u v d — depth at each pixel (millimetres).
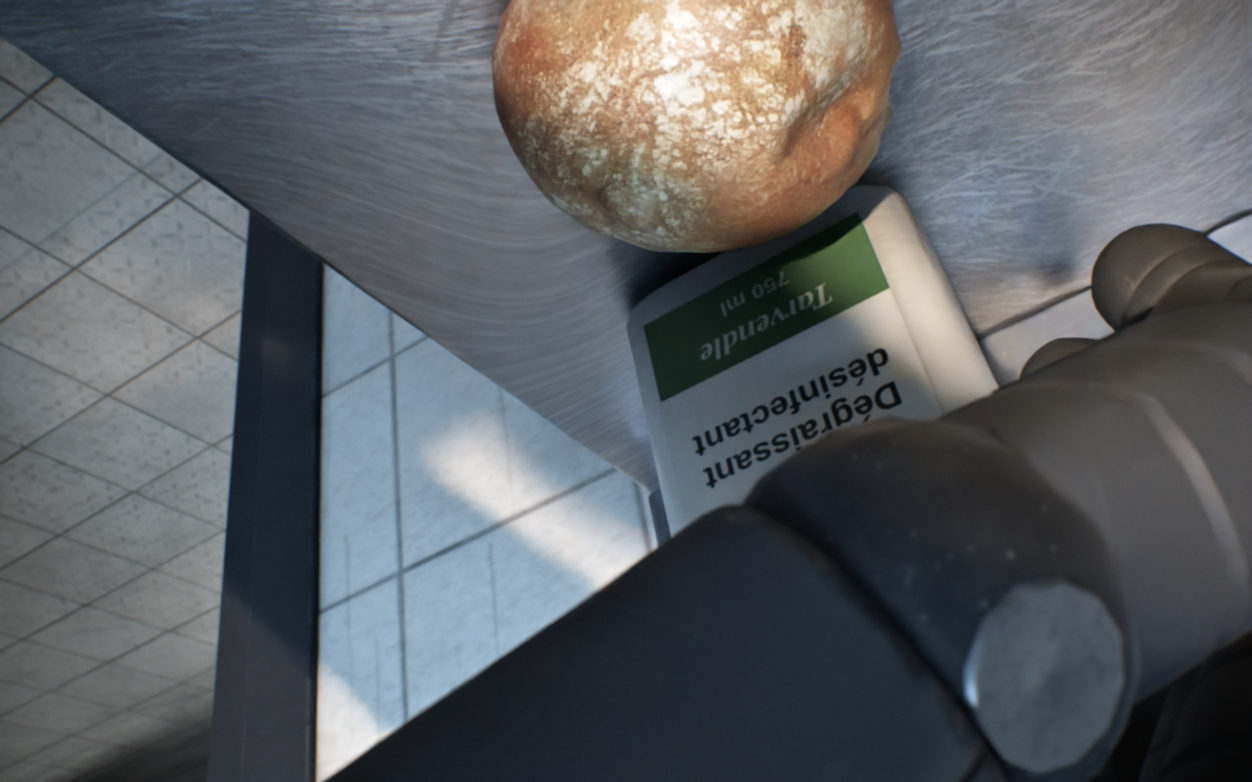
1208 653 81
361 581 589
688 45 224
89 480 1899
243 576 640
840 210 325
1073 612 69
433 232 324
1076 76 318
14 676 2453
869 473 75
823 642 65
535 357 382
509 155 305
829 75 234
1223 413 79
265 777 551
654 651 67
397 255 330
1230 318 88
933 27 294
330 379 690
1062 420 80
